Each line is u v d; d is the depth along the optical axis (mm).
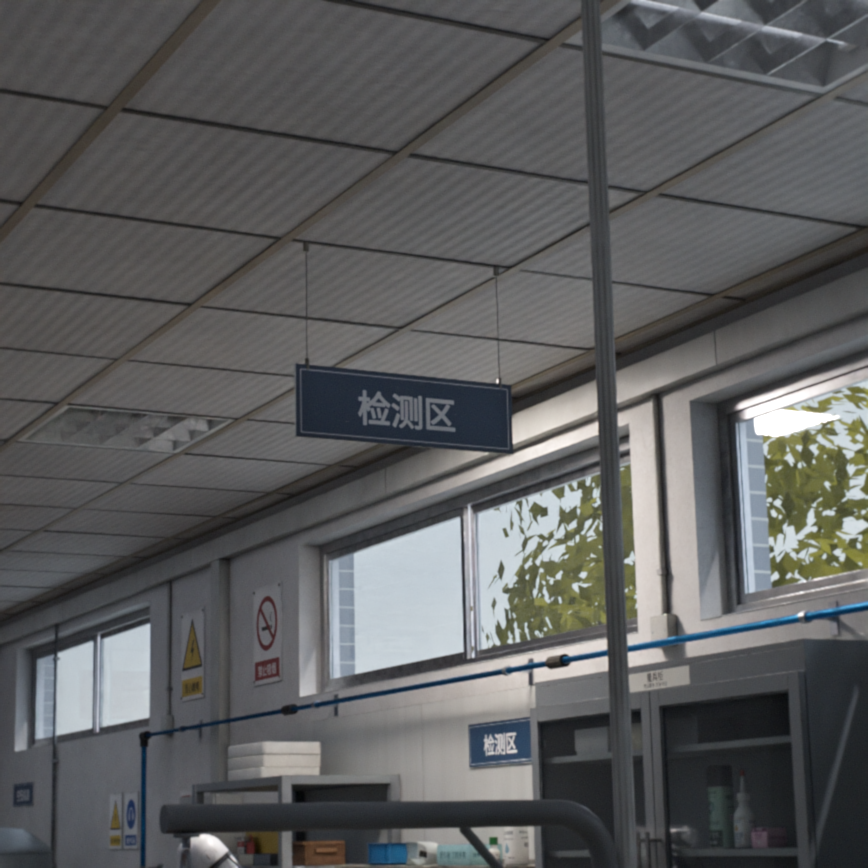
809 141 3810
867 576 4603
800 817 4176
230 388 5759
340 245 4414
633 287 4797
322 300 4844
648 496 5303
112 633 9953
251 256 4480
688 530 5117
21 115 3583
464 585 6449
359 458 6870
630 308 4983
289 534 7560
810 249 4525
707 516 5113
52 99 3501
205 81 3443
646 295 4868
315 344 5276
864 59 3435
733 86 3521
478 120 3661
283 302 4857
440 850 5780
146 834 8862
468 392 4488
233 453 6729
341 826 1661
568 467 5877
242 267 4549
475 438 4473
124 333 5114
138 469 6971
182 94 3501
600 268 1907
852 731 4256
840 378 4751
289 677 7485
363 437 4337
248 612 7925
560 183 4026
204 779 8239
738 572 5070
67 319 4960
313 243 4379
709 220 4289
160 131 3678
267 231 4294
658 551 5201
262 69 3393
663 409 5269
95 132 3665
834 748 4224
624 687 1821
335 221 4234
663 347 5292
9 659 11286
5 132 3663
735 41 3335
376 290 4765
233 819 1613
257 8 3146
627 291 4828
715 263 4612
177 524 8183
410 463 6549
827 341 4649
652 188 4069
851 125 3730
